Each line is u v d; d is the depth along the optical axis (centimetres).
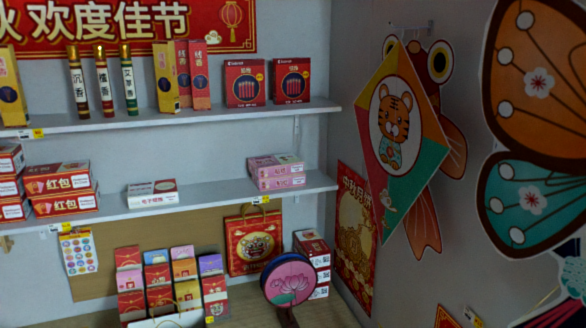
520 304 88.1
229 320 168.2
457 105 99.9
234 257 176.0
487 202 81.5
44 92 138.7
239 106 150.9
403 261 131.9
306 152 180.1
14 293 158.1
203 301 178.9
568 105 63.0
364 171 150.7
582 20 59.4
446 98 103.4
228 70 145.1
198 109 146.3
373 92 119.6
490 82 77.3
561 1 62.1
